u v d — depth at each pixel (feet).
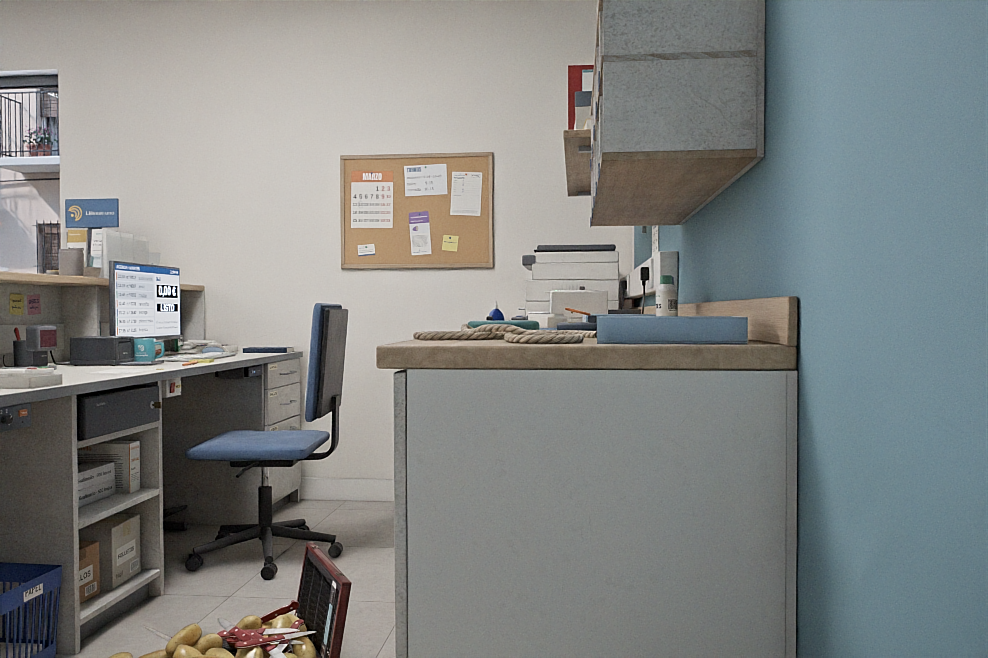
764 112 3.786
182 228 13.551
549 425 3.306
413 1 13.062
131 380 8.125
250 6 13.342
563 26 12.825
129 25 13.564
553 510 3.312
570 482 3.302
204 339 13.343
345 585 6.466
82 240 12.945
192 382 11.808
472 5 12.966
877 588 2.370
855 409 2.555
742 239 4.288
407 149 13.128
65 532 7.319
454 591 3.362
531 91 12.901
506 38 12.922
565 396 3.296
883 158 2.322
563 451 3.302
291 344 13.403
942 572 1.949
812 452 3.021
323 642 6.701
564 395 3.297
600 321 3.475
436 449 3.356
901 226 2.194
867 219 2.449
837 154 2.730
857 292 2.537
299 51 13.275
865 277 2.467
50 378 6.984
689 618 3.266
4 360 9.507
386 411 13.264
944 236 1.938
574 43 12.814
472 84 12.995
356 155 13.150
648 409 3.263
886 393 2.300
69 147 13.724
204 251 13.521
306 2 13.244
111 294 10.260
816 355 2.970
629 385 3.269
